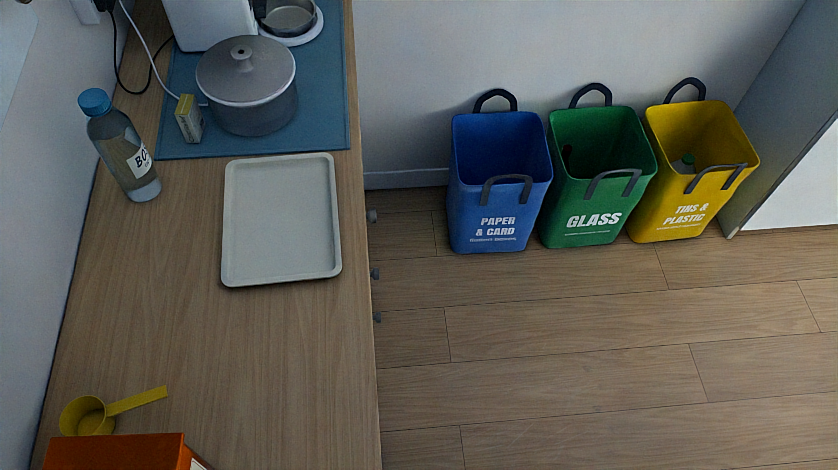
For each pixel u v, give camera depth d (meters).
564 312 1.999
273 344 1.004
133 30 1.396
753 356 1.935
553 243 2.096
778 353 1.943
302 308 1.040
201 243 1.102
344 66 1.343
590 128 2.016
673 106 1.966
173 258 1.084
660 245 2.146
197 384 0.966
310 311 1.037
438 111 1.940
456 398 1.839
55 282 1.011
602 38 1.753
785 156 1.832
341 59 1.361
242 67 1.172
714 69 1.900
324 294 1.055
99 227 1.114
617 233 2.096
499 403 1.834
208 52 1.207
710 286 2.064
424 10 1.615
